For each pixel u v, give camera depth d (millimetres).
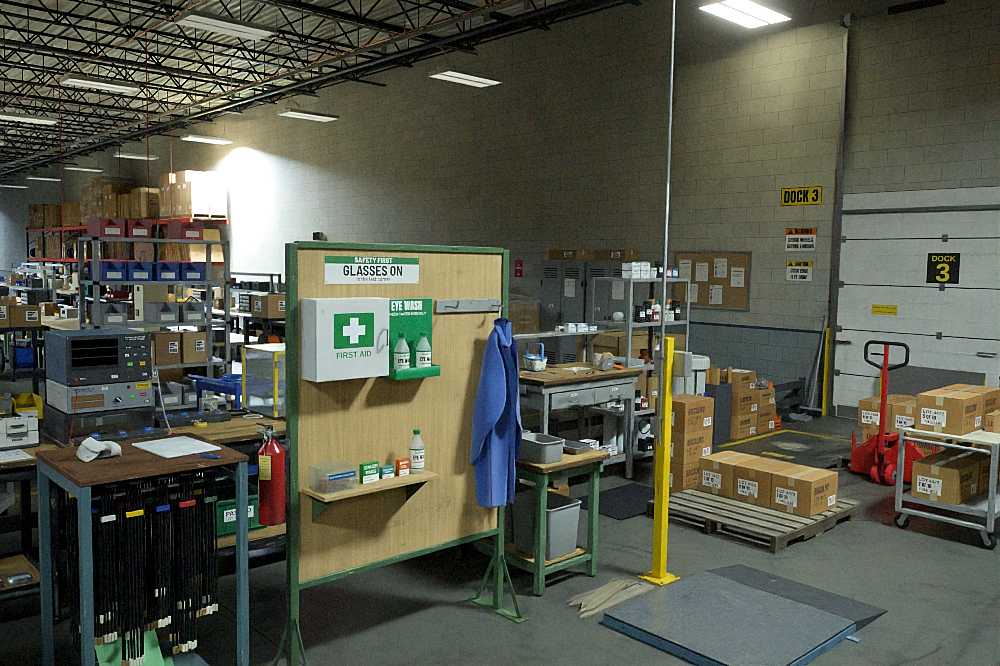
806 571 4990
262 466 3361
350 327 3474
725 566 5051
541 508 4497
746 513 5741
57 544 4075
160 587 3027
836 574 4949
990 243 8876
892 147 9658
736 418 8776
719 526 5705
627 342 7241
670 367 4726
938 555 5310
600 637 4059
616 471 7336
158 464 2993
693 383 8088
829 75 10176
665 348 4706
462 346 4064
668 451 4770
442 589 4622
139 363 4469
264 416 5085
